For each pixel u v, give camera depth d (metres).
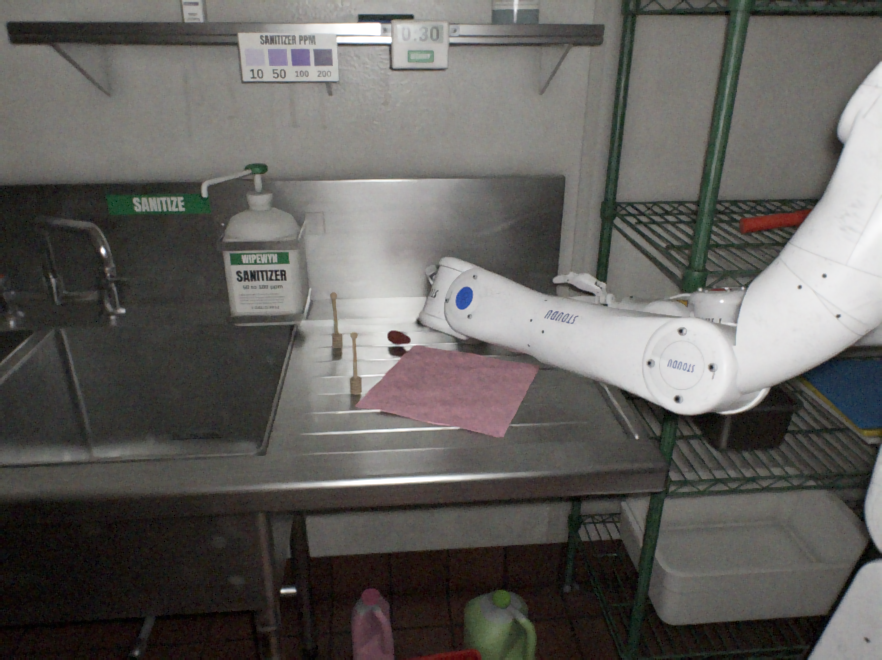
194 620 1.802
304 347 1.291
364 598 1.547
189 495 0.879
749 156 1.459
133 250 1.401
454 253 1.464
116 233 1.383
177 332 1.358
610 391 1.114
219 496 0.883
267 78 1.073
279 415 1.066
